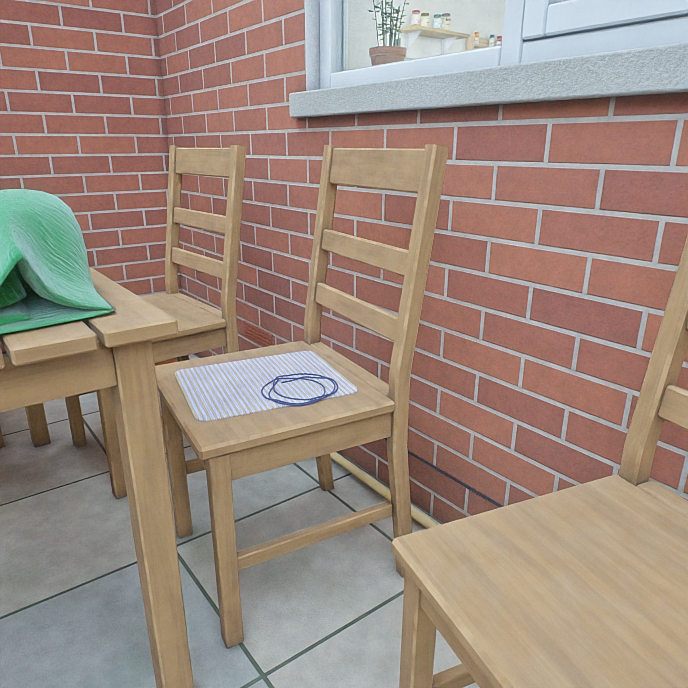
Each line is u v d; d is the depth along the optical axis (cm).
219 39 189.7
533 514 77.2
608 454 105.4
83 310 73.7
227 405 109.2
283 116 168.5
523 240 110.8
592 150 96.2
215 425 101.8
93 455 180.1
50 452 181.8
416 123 126.9
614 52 87.6
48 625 116.0
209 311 172.5
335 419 105.6
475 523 75.4
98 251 237.6
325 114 148.2
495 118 110.2
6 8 197.1
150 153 239.5
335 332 169.6
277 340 199.7
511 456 124.4
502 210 113.3
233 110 191.8
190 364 130.3
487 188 115.1
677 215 87.6
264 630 115.0
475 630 58.7
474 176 117.1
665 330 79.3
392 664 107.4
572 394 109.0
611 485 83.8
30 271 65.6
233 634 110.1
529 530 74.0
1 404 66.3
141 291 253.2
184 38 210.3
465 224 121.6
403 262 109.0
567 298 105.7
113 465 154.0
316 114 151.1
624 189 93.2
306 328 144.1
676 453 95.2
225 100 194.8
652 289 92.9
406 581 74.3
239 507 154.3
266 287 198.3
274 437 100.2
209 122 207.7
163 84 234.1
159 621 87.5
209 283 237.4
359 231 150.9
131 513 83.7
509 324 117.6
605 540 72.1
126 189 237.7
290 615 118.7
